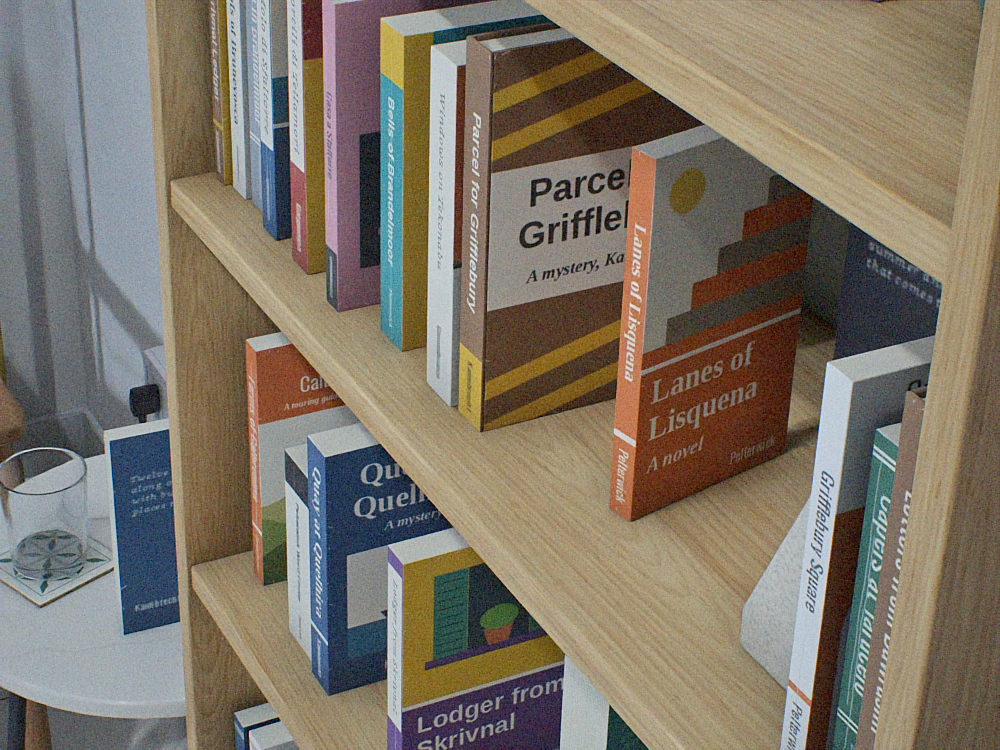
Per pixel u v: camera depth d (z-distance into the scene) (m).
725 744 0.906
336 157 1.186
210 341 1.462
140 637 1.793
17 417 2.041
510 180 1.056
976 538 0.701
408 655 1.258
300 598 1.440
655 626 0.978
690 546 1.035
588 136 1.067
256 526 1.507
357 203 1.206
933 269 0.674
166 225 1.405
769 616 0.934
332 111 1.176
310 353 1.216
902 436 0.752
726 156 0.984
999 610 0.725
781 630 0.927
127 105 2.508
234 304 1.458
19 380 2.932
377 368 1.179
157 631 1.801
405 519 1.376
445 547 1.239
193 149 1.388
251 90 1.318
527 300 1.097
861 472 0.808
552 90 1.043
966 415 0.671
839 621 0.843
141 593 1.782
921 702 0.728
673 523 1.052
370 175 1.202
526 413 1.132
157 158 1.390
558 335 1.117
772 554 1.031
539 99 1.042
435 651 1.267
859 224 0.705
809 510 0.829
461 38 1.119
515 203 1.064
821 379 1.182
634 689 0.937
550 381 1.129
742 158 0.992
